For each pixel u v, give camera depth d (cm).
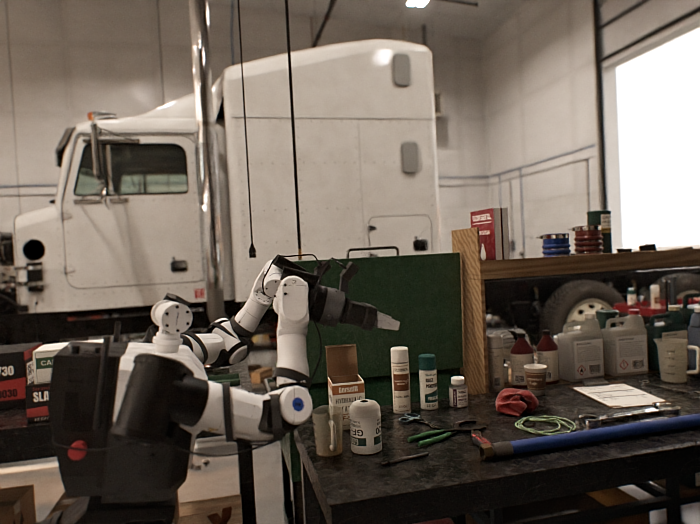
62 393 104.1
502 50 1297.9
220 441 438.8
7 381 204.5
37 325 494.7
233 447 423.4
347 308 124.0
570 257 230.3
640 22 871.5
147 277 472.3
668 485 250.0
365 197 487.5
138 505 112.5
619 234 979.9
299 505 224.1
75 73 1157.9
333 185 480.4
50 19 1145.0
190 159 479.5
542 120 1155.3
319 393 225.0
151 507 113.0
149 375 94.8
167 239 475.8
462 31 1336.6
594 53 972.5
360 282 223.3
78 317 461.6
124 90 1181.5
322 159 477.7
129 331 513.5
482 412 190.0
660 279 628.3
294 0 1202.7
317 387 224.8
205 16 452.3
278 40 1259.4
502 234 225.7
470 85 1376.0
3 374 204.1
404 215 496.5
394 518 130.5
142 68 1189.7
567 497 293.3
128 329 513.3
